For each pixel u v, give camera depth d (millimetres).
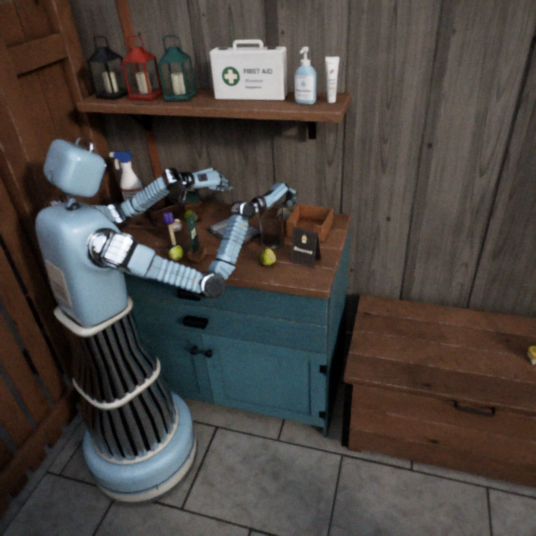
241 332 1884
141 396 1773
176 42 1844
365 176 1947
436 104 1702
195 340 1994
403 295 2235
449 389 1725
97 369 1642
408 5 1555
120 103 1784
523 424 1700
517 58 1556
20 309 1836
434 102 1700
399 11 1573
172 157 2158
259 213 1620
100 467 1848
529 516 1834
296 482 1997
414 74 1671
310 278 1669
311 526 1846
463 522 1829
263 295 1732
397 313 2078
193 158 2130
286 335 1821
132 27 1859
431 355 1865
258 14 1701
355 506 1901
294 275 1689
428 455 1955
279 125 1917
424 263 2109
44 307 1963
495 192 1834
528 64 1557
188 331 1973
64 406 2111
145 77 1742
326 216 1954
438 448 1911
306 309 1713
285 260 1770
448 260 2066
